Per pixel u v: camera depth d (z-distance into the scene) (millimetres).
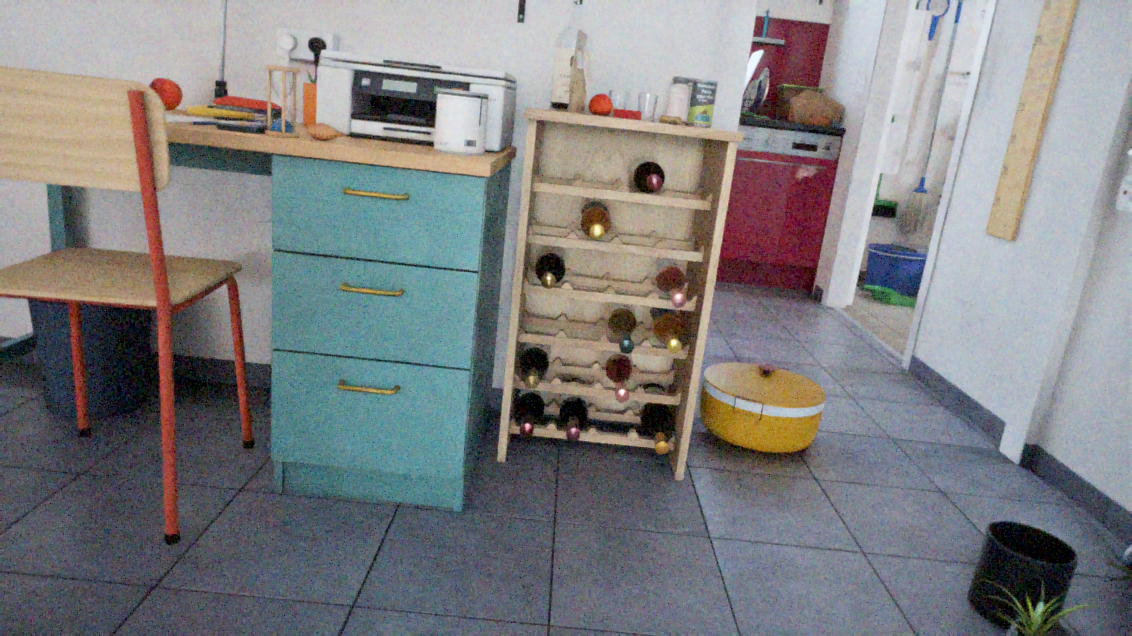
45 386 1802
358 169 1390
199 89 1912
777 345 3119
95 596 1223
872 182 3863
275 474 1577
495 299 1888
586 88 1788
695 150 1921
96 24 1873
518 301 1728
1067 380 2055
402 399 1509
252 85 1909
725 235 4102
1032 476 2106
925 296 2885
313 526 1483
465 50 1883
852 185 3789
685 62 1886
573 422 1838
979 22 4365
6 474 1544
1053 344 2073
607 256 1995
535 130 1628
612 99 1911
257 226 2004
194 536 1409
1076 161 2114
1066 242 2059
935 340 2788
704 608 1366
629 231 1977
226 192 1981
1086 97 2101
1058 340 2070
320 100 1561
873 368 2949
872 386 2728
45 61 1897
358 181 1396
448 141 1436
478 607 1301
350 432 1529
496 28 1869
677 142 1916
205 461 1684
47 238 2017
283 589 1291
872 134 3723
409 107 1706
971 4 4341
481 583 1366
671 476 1861
